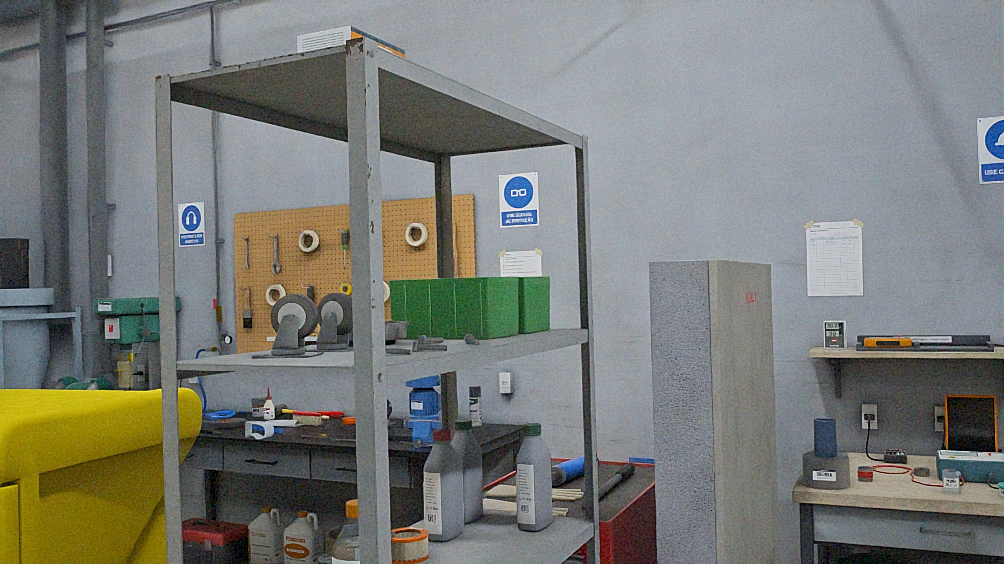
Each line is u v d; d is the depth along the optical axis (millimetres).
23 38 5491
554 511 2161
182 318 4877
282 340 1366
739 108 3531
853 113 3340
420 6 4192
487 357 1472
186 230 4859
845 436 3354
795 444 3436
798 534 3431
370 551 1149
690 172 3620
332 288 4394
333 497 4421
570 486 2465
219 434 3909
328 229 4404
